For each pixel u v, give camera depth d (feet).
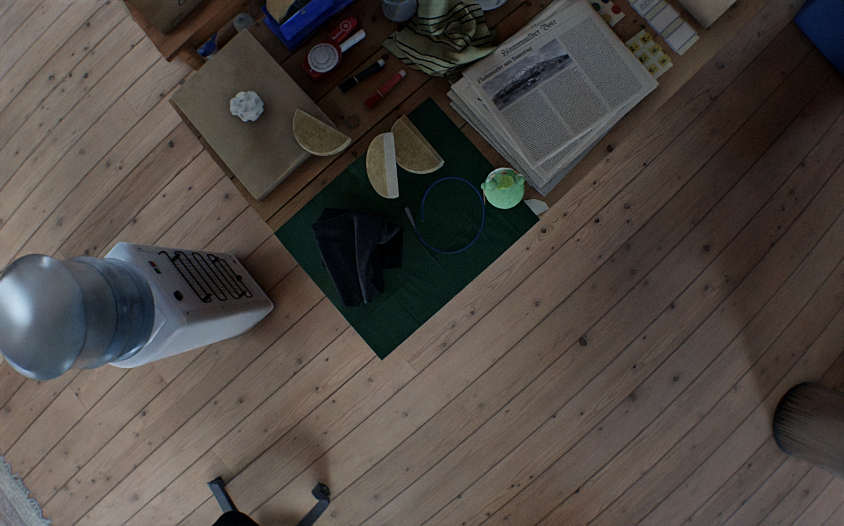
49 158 6.718
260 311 6.011
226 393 6.510
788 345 6.389
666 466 6.349
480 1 4.124
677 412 6.383
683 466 6.343
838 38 6.065
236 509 6.127
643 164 6.550
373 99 4.051
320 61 3.987
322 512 6.063
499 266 6.523
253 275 6.575
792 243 6.458
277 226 4.085
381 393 6.474
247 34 4.052
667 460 6.353
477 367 6.467
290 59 4.150
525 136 3.988
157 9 4.711
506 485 6.385
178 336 4.123
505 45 4.027
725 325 6.425
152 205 6.649
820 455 5.274
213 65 4.045
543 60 4.015
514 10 4.161
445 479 6.403
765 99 6.563
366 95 4.122
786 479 6.292
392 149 3.891
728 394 6.378
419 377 6.474
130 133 6.704
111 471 6.480
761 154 6.527
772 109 6.554
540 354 6.460
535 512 6.357
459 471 6.405
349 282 4.034
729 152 6.537
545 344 6.465
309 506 6.416
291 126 4.005
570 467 6.379
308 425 6.471
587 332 6.461
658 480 6.342
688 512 6.308
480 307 6.502
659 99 4.078
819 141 6.519
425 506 6.390
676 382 6.404
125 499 6.460
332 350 6.510
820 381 6.351
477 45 4.070
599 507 6.342
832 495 6.254
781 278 6.438
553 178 4.043
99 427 6.514
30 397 6.553
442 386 6.463
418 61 4.042
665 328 6.443
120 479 6.473
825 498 6.255
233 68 4.039
